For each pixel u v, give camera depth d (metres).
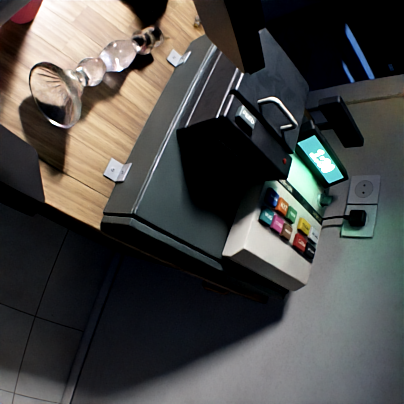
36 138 0.384
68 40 0.400
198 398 0.749
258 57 0.085
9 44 0.335
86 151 0.439
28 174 0.097
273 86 0.417
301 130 0.517
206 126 0.382
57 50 0.390
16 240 1.123
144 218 0.392
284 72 0.438
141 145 0.469
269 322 0.725
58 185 0.411
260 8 0.077
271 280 0.567
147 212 0.395
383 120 0.733
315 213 0.615
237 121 0.364
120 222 0.401
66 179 0.419
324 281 0.674
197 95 0.427
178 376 0.836
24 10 0.308
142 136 0.485
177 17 0.542
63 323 1.258
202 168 0.457
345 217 0.678
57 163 0.408
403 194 0.615
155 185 0.402
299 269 0.577
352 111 0.826
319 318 0.639
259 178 0.471
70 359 1.269
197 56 0.494
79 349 1.279
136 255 1.173
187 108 0.428
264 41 0.404
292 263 0.558
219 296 0.879
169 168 0.417
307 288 0.697
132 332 1.082
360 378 0.504
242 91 0.370
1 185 0.080
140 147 0.468
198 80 0.448
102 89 0.450
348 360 0.543
